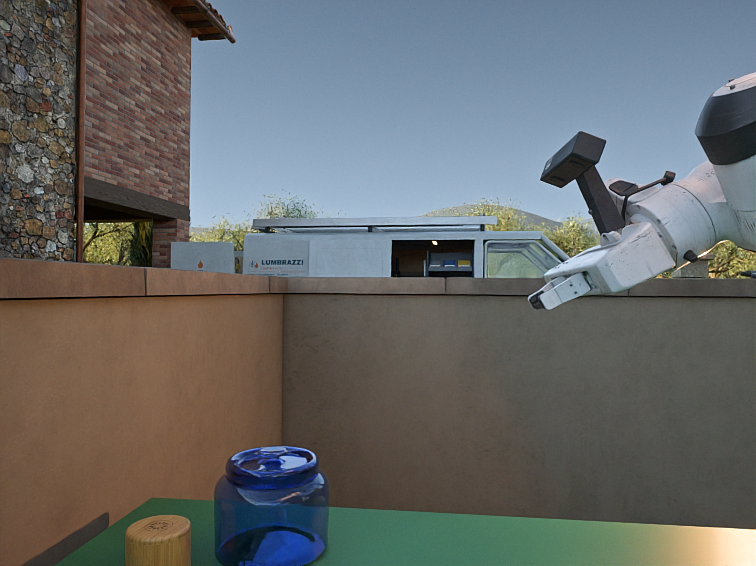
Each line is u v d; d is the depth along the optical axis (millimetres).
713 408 1969
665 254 553
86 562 876
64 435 1004
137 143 8708
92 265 1046
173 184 9780
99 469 1101
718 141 530
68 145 7232
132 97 8569
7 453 880
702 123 547
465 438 2090
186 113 10219
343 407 2157
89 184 7598
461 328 2098
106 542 945
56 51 7014
